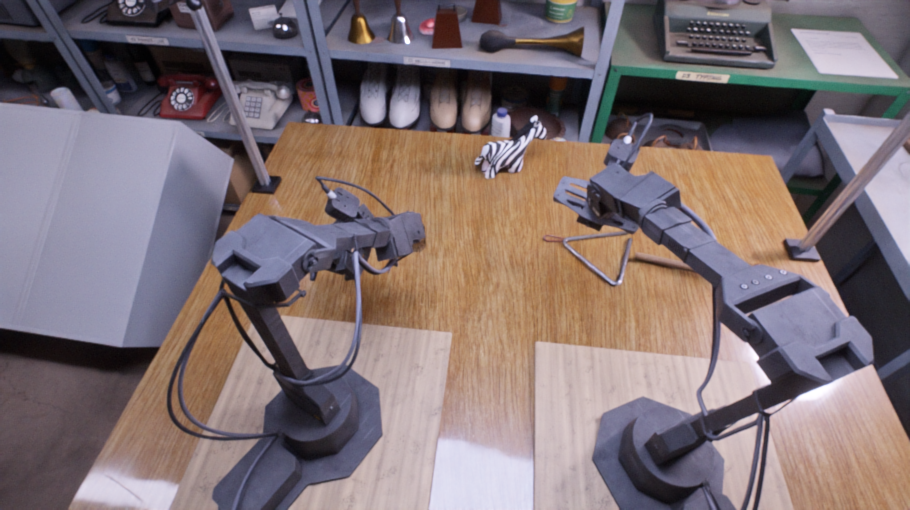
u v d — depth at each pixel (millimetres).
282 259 520
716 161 1333
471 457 826
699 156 1347
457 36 1534
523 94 1974
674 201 641
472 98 1793
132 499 783
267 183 1247
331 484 788
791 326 466
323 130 1423
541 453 820
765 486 787
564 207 1217
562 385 899
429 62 1534
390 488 784
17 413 1698
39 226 1608
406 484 788
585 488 785
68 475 1566
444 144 1381
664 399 882
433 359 933
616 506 768
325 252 553
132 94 2175
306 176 1292
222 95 2063
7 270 1587
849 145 1333
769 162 1330
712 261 548
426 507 766
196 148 1740
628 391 891
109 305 1537
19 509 1502
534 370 930
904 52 1741
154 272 1609
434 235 1155
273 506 748
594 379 907
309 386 644
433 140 1393
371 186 1266
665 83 1961
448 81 1813
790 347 449
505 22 1678
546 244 1137
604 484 788
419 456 817
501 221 1185
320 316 1008
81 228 1595
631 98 2033
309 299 1036
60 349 1860
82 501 781
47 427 1666
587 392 890
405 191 1254
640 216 630
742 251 1123
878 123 1382
